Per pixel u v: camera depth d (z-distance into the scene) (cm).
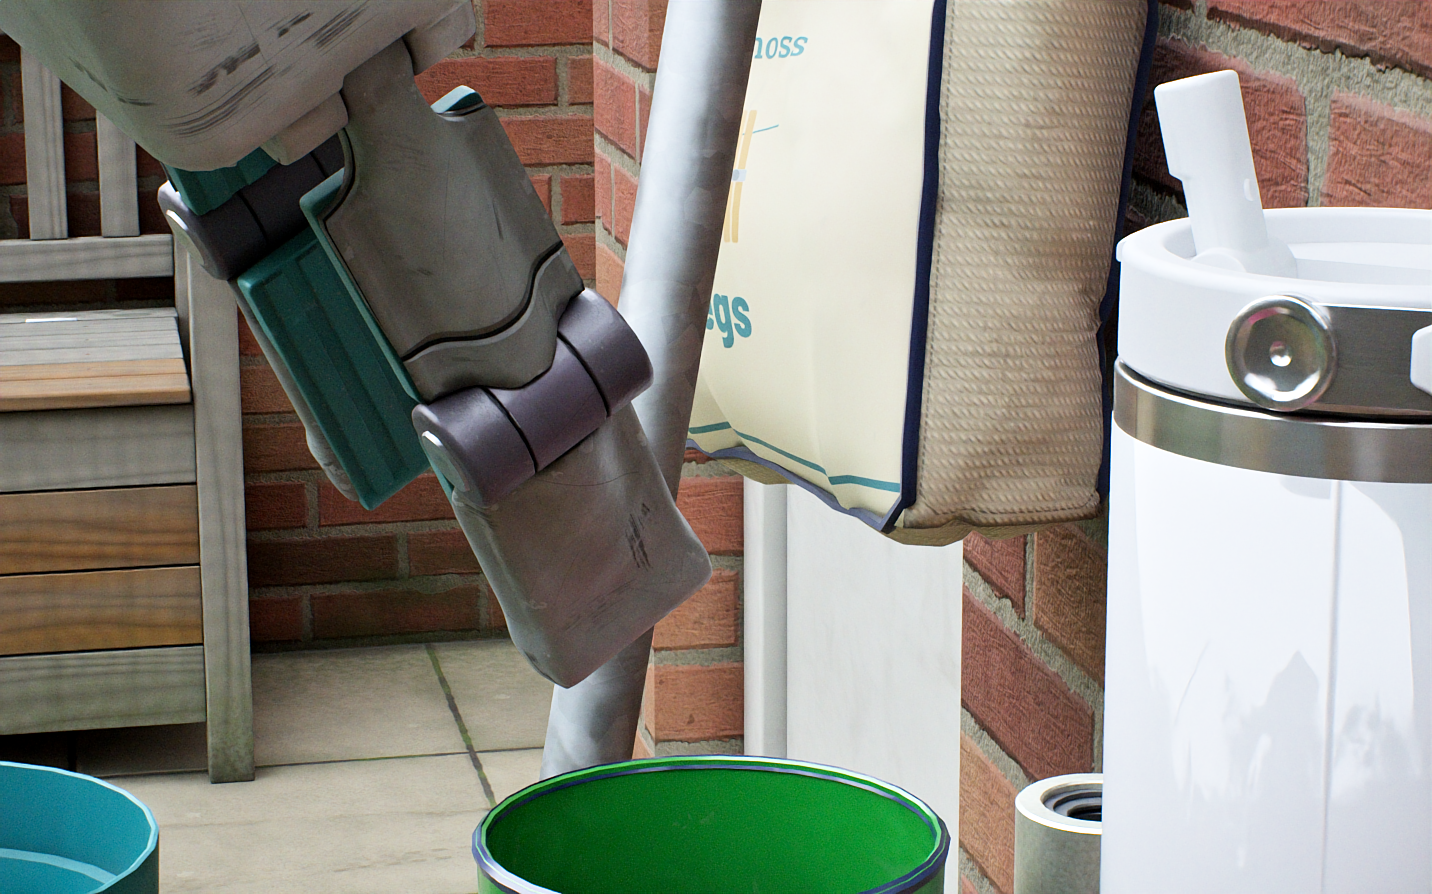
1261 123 116.7
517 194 36.8
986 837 157.4
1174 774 52.7
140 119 33.0
